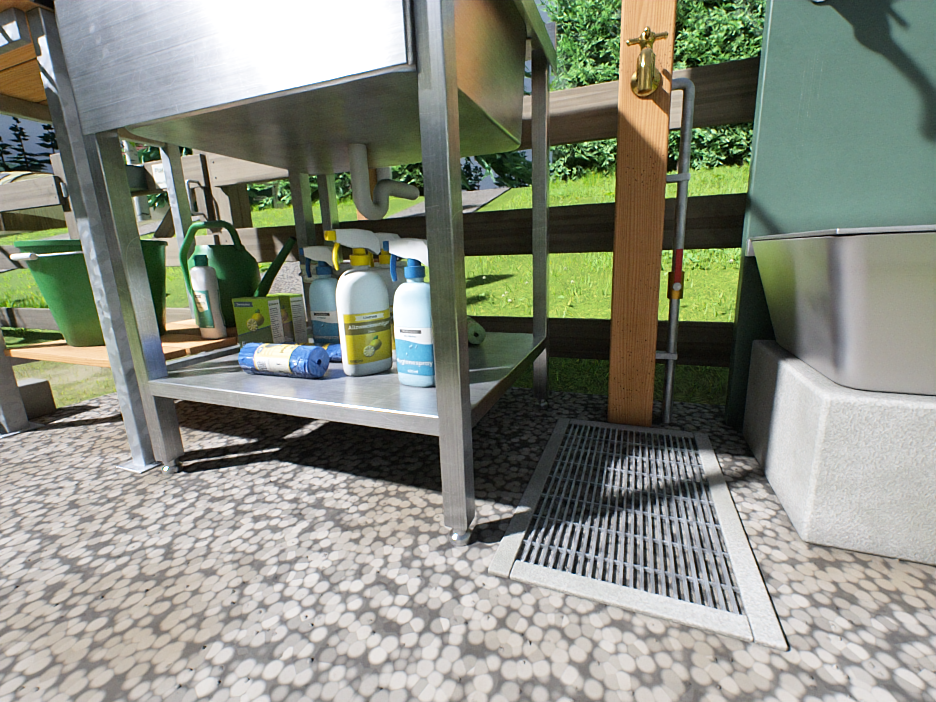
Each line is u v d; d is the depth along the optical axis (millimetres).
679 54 4793
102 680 406
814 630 435
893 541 522
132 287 719
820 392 533
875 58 719
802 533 562
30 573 552
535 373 1053
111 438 974
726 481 714
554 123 1055
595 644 427
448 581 515
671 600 470
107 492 743
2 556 586
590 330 1136
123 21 566
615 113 1002
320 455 857
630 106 815
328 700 381
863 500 524
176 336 1094
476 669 405
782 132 786
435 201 477
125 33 570
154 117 584
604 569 527
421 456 838
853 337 504
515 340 991
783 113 780
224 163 1473
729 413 926
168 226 1703
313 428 994
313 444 908
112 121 616
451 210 474
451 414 532
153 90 574
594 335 1135
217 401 693
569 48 4944
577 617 459
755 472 740
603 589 488
